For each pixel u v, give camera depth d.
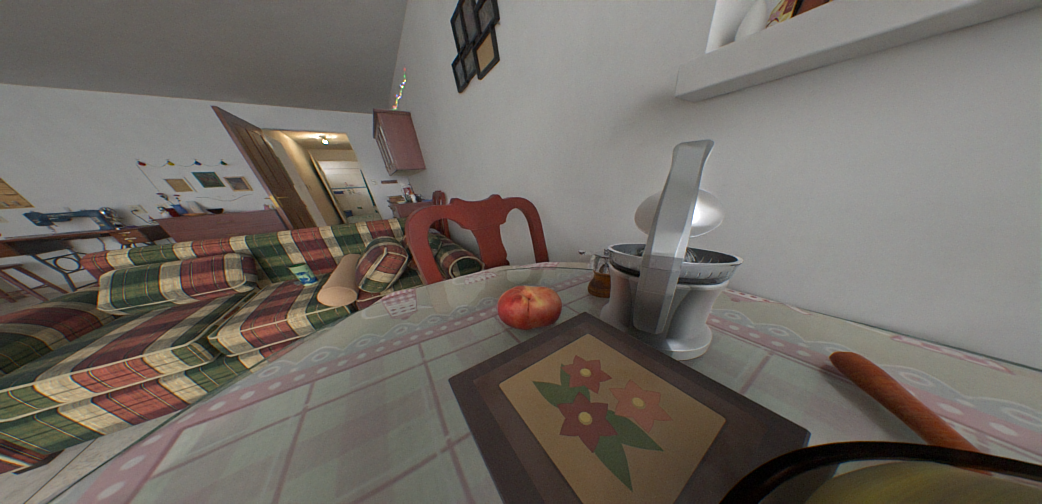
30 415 0.679
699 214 0.197
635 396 0.151
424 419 0.220
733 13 0.372
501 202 0.633
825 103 0.297
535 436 0.131
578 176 0.684
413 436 0.205
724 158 0.397
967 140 0.236
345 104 2.698
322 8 1.284
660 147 0.474
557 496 0.105
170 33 1.406
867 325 0.331
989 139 0.228
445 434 0.205
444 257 1.282
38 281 2.246
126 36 1.410
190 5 1.214
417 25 1.271
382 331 0.361
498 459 0.121
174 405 0.831
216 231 2.477
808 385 0.232
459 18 0.881
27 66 1.646
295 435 0.212
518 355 0.193
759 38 0.280
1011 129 0.219
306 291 1.130
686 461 0.115
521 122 0.817
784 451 0.117
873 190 0.290
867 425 0.193
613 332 0.215
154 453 0.202
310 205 3.905
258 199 2.825
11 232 2.087
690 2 0.366
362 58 1.788
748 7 0.387
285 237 1.332
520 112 0.803
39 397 0.666
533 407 0.148
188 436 0.216
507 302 0.309
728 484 0.106
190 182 2.509
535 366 0.180
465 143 1.284
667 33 0.403
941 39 0.230
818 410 0.207
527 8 0.628
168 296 1.004
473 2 0.776
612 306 0.289
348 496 0.167
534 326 0.313
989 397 0.210
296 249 1.365
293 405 0.243
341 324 0.384
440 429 0.210
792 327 0.316
